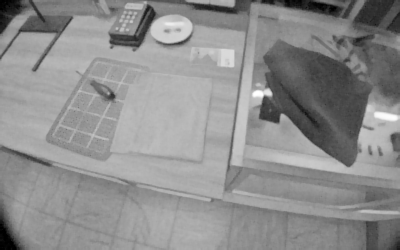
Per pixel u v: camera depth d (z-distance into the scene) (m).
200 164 0.423
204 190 0.399
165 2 0.670
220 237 1.127
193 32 0.601
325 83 0.454
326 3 1.866
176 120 0.463
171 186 0.402
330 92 0.446
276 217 1.176
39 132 0.450
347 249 1.079
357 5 1.610
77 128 0.453
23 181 1.235
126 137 0.445
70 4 0.678
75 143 0.436
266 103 0.685
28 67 0.543
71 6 0.668
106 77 0.520
